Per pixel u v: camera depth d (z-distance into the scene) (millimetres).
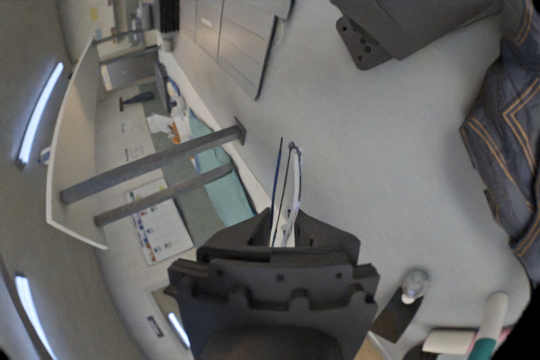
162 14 597
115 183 357
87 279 1215
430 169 139
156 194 521
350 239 66
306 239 83
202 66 597
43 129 1364
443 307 98
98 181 329
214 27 406
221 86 520
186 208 2519
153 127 1276
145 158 393
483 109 60
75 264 1160
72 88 483
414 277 151
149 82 4192
